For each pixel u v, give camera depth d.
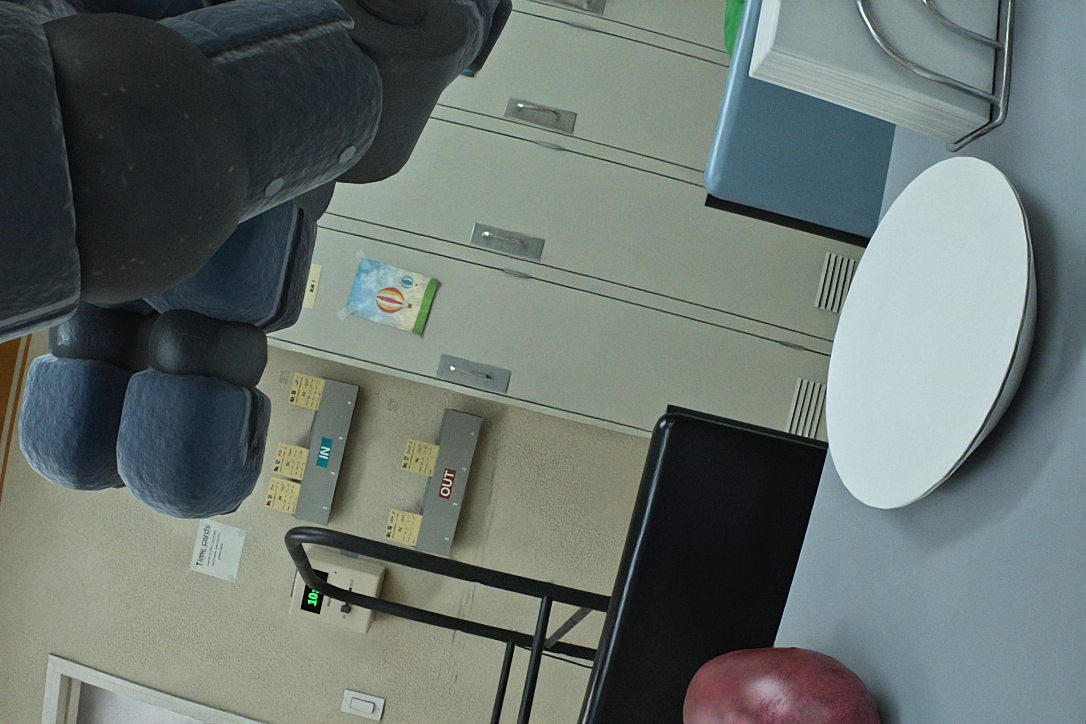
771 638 0.563
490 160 1.700
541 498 2.093
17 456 2.042
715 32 1.714
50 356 0.091
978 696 0.271
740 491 0.574
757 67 0.373
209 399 0.083
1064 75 0.300
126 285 0.054
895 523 0.374
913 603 0.337
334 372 2.072
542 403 1.709
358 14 0.067
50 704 2.039
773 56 0.358
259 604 2.071
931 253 0.370
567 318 1.709
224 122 0.054
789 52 0.350
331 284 1.691
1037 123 0.318
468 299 1.702
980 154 0.366
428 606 2.086
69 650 2.052
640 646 0.572
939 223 0.368
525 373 1.707
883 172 0.608
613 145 1.709
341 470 2.075
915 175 0.438
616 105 1.708
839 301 1.729
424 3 0.073
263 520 2.069
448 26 0.072
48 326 0.053
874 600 0.373
